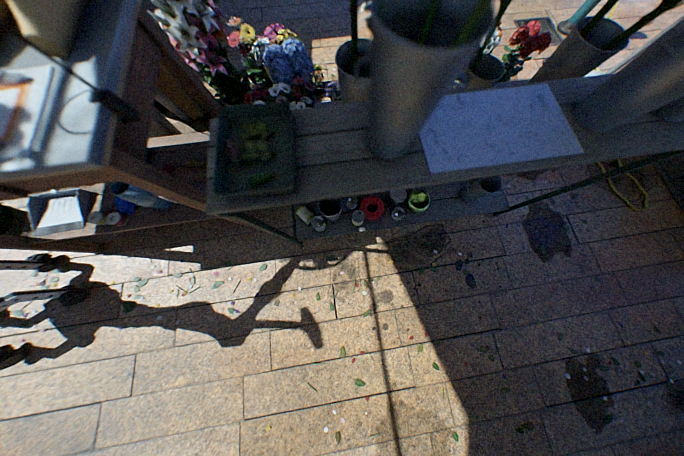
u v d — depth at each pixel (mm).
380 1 252
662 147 507
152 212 958
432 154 490
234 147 435
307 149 493
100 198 974
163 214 956
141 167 522
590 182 771
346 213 1136
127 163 488
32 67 450
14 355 989
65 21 441
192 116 1137
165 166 998
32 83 432
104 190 986
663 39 356
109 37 478
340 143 498
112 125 444
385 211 1142
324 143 498
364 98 605
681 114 507
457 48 219
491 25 230
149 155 1030
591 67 621
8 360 978
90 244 1138
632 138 513
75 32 464
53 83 438
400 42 222
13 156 383
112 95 434
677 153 567
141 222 944
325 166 480
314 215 1076
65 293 1045
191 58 862
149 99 594
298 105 661
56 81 440
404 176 475
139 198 823
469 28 201
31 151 391
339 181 469
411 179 473
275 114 505
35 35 406
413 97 288
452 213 1144
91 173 486
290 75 757
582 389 1031
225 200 453
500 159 489
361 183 469
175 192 620
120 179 506
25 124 403
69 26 448
